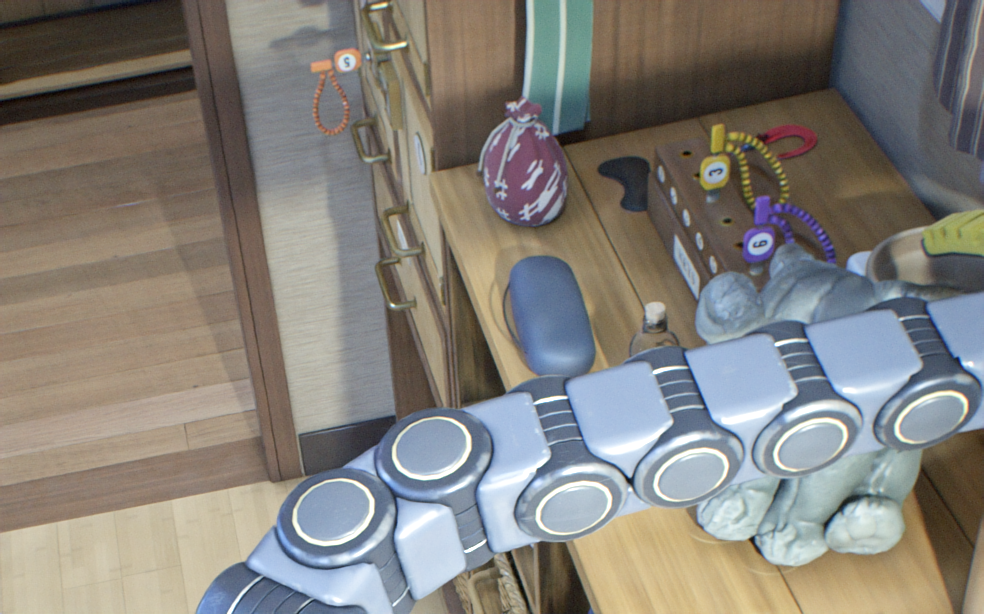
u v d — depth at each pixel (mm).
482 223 1671
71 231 3436
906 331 812
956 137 1314
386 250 2335
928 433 815
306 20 2308
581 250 1619
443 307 1909
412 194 2008
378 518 792
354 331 2658
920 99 1595
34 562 2761
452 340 1906
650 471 803
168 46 3760
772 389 798
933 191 1601
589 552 1336
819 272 1187
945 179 1572
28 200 3534
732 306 1105
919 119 1604
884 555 1297
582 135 1759
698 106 1759
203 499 2821
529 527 818
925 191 1617
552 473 794
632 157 1711
